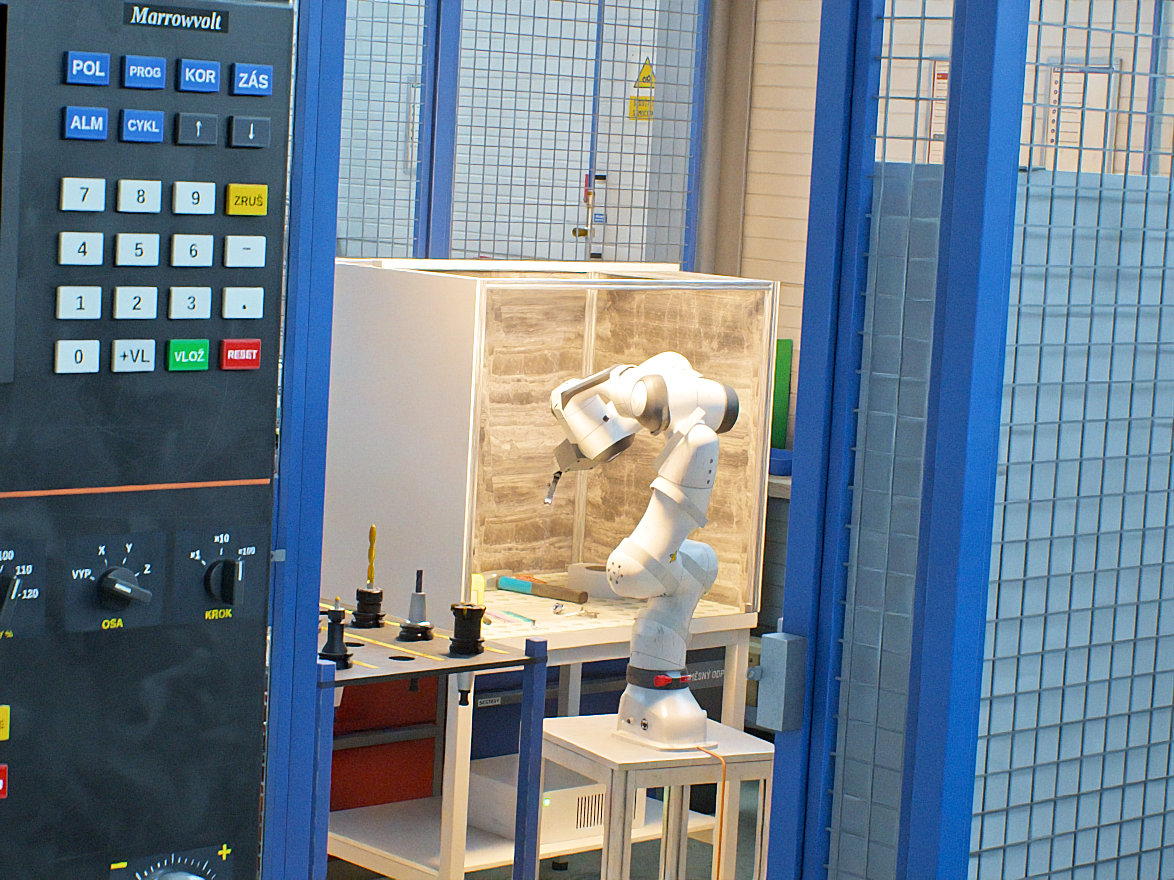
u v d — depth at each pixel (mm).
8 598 1904
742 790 7488
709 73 8009
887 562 3508
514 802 5901
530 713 4858
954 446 3391
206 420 2030
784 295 7944
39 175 1910
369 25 9305
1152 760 3816
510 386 6332
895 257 3483
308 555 4400
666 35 7724
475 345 5463
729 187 8061
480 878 6452
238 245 2024
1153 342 3649
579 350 6463
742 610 6079
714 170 8070
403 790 6423
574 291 6430
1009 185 3373
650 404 5325
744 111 8006
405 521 5641
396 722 6384
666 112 7975
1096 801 3738
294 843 4449
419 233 7185
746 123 8002
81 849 1999
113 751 2008
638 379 5377
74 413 1952
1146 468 3726
